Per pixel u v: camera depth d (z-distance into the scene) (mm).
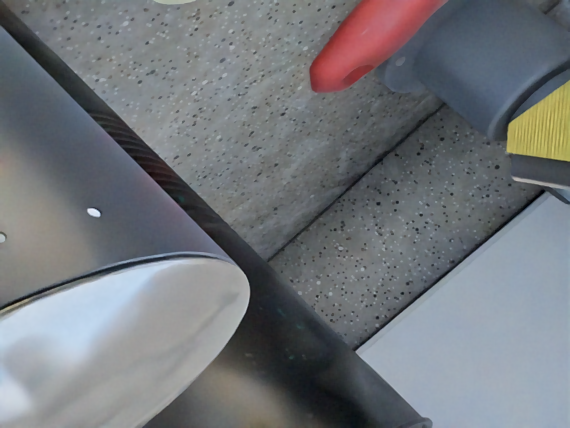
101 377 88
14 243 75
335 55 367
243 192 587
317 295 686
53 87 98
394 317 664
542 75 515
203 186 549
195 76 454
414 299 660
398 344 634
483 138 651
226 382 233
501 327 610
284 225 670
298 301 269
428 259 658
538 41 522
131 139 293
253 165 566
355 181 684
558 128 61
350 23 367
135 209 85
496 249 615
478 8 533
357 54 365
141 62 420
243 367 236
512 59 519
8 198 78
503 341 608
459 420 615
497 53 522
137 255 79
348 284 678
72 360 82
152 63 425
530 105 522
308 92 534
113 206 83
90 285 76
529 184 636
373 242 674
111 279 77
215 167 539
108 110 301
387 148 670
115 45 400
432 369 624
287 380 237
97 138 93
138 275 79
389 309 665
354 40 365
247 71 478
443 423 618
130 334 85
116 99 431
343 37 367
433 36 538
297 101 535
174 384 105
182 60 437
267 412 230
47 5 357
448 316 623
